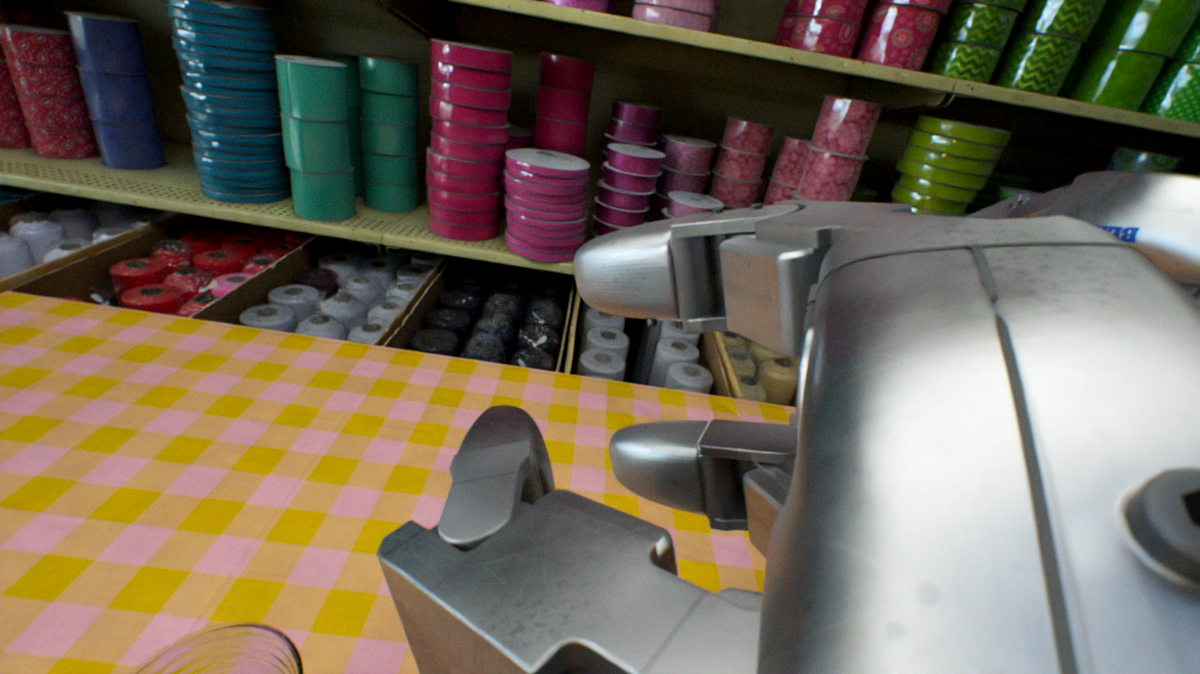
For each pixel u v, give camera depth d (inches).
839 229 3.69
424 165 61.84
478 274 54.04
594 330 46.65
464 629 2.50
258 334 32.42
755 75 56.88
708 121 59.04
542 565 2.72
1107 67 43.32
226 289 43.40
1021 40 42.96
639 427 6.34
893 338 2.01
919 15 40.25
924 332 1.97
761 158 51.80
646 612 2.34
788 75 56.81
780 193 52.59
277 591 19.00
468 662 2.62
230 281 44.96
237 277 45.25
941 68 43.56
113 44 46.33
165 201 45.73
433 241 47.17
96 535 19.74
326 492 23.06
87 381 26.61
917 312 2.08
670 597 2.40
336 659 17.37
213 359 29.67
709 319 5.09
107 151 49.75
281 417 26.58
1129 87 42.98
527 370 33.65
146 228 47.83
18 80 47.21
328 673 16.98
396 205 51.87
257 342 31.69
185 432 24.74
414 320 43.40
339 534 21.38
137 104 49.23
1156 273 1.98
